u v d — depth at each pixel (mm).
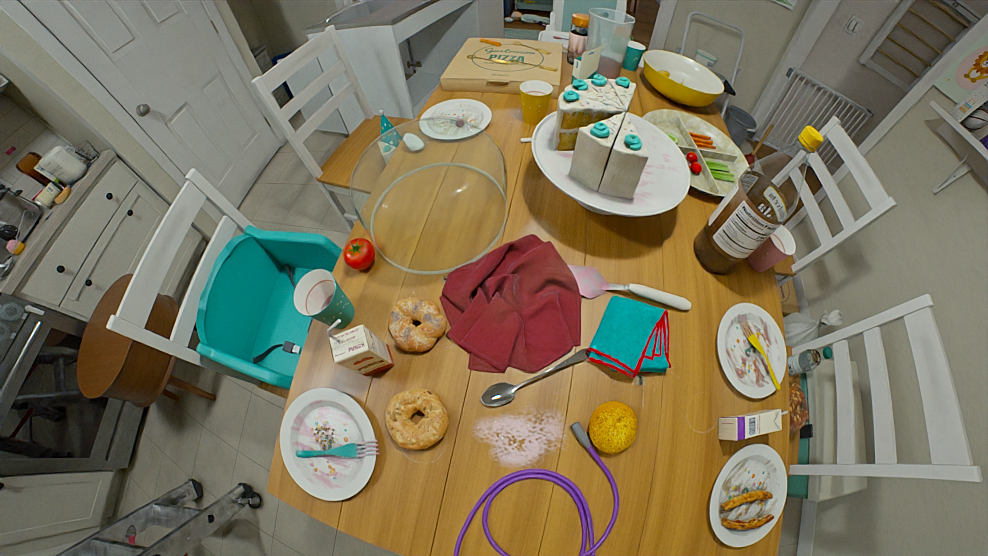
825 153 1717
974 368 318
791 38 1137
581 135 417
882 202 488
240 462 950
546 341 477
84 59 431
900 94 973
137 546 357
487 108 724
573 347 474
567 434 415
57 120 498
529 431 418
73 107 455
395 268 537
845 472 397
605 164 431
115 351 592
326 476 375
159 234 406
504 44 861
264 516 852
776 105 1557
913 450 436
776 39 1197
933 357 280
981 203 324
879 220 736
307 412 417
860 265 844
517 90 765
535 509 366
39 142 499
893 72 902
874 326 448
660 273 530
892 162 643
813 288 1161
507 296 491
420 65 1929
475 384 450
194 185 482
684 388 438
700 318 490
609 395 439
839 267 981
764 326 472
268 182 1700
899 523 386
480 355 463
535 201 601
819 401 709
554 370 448
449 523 355
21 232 420
